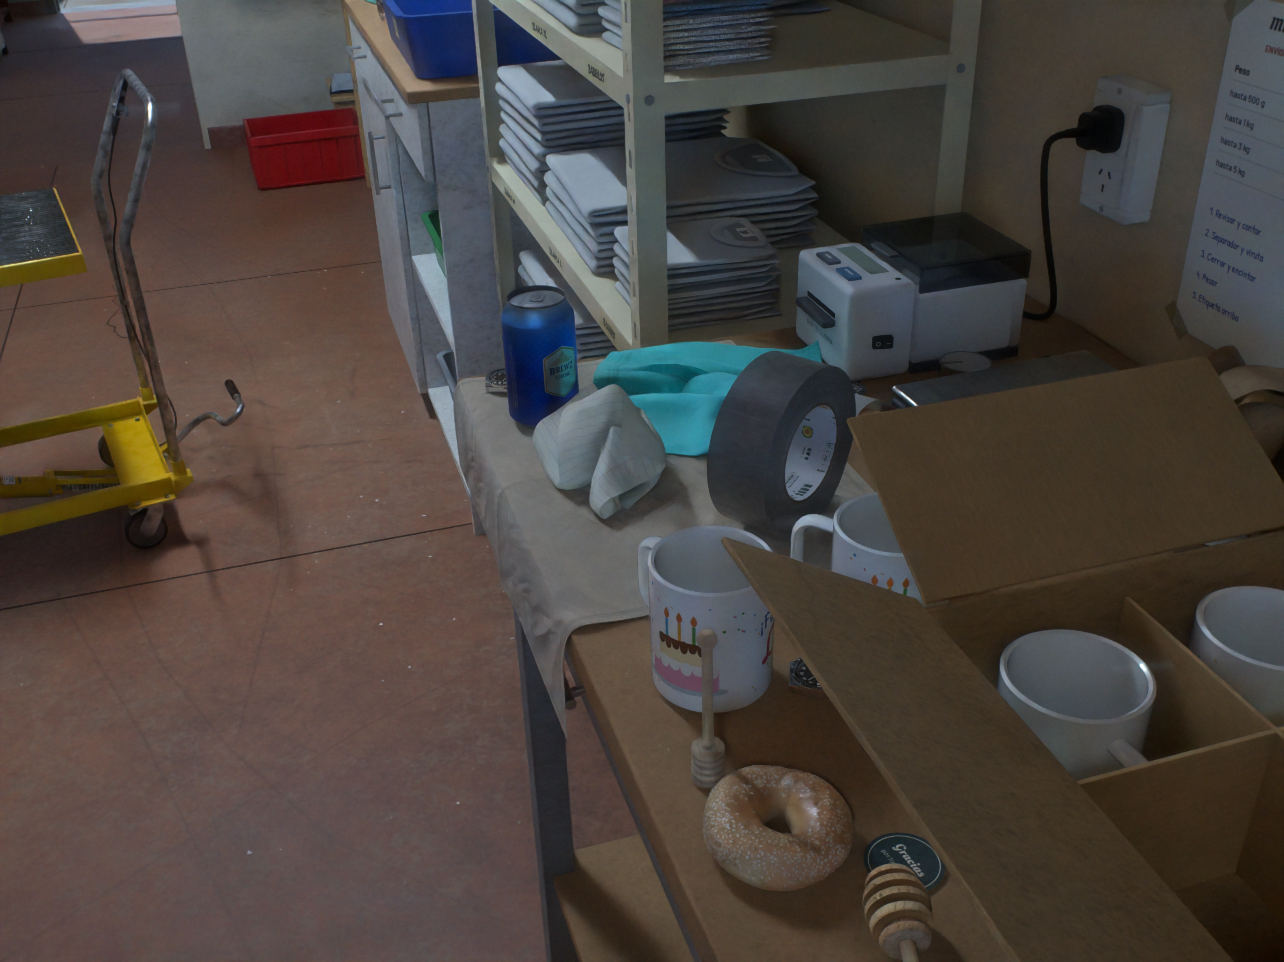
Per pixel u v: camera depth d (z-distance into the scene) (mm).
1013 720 614
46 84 6346
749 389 947
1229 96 1092
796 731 814
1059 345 1313
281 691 2200
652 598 814
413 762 2037
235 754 2064
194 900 1804
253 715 2147
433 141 2210
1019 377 1175
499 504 1090
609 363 1271
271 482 2830
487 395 1239
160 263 4068
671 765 790
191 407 3165
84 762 2057
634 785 787
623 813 1928
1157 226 1213
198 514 2719
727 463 948
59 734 2118
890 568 819
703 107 1355
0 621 2400
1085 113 1188
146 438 2792
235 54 5095
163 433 3048
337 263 4025
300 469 2878
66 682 2237
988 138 1464
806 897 698
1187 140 1154
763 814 730
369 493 2777
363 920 1765
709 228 1611
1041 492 764
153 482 2551
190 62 5060
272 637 2334
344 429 3041
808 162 1948
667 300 1448
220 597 2449
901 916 649
